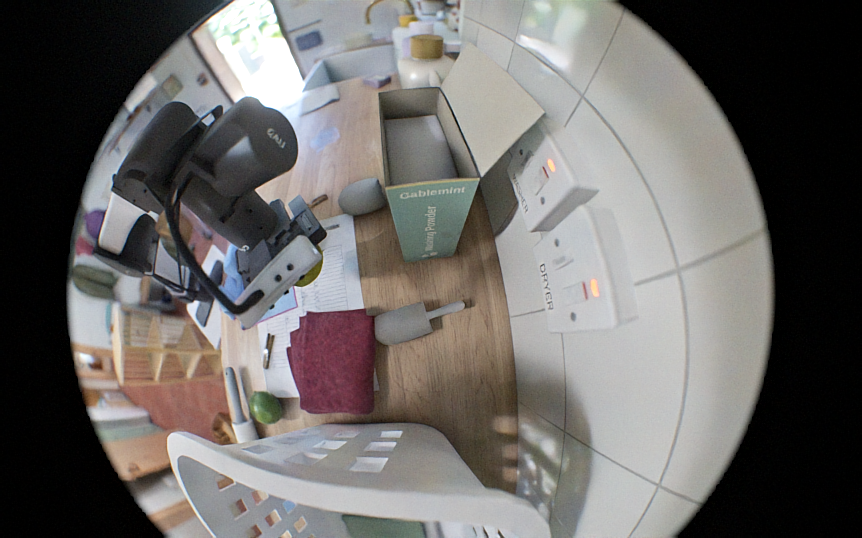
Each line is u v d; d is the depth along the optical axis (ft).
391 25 2.947
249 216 0.497
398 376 1.130
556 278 0.523
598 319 0.365
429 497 0.248
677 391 0.181
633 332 0.341
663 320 0.249
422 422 1.078
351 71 2.582
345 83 1.710
